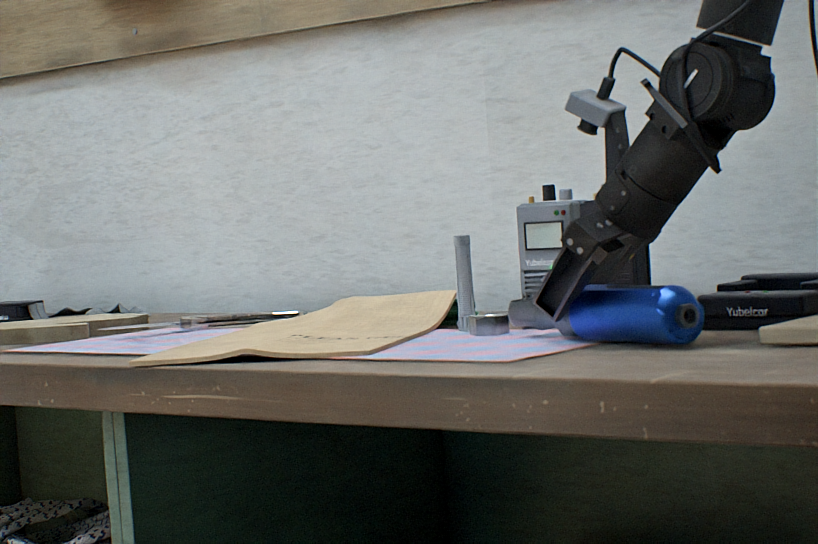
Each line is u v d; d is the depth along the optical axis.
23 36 2.256
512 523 1.757
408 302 1.630
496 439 1.763
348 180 1.917
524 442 1.739
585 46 1.694
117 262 2.193
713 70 1.239
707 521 1.603
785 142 1.557
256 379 1.332
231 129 2.035
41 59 2.235
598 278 1.379
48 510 1.940
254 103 2.006
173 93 2.098
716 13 1.250
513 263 1.774
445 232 1.830
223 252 2.061
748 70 1.243
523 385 1.161
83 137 2.219
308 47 1.942
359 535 1.710
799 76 1.543
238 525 1.588
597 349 1.307
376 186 1.890
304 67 1.949
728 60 1.246
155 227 2.139
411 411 1.229
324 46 1.926
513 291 1.776
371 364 1.312
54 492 2.263
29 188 2.303
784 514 1.548
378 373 1.249
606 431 1.119
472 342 1.415
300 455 1.651
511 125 1.762
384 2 1.837
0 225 2.353
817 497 1.525
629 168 1.299
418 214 1.853
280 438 1.631
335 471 1.687
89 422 2.202
